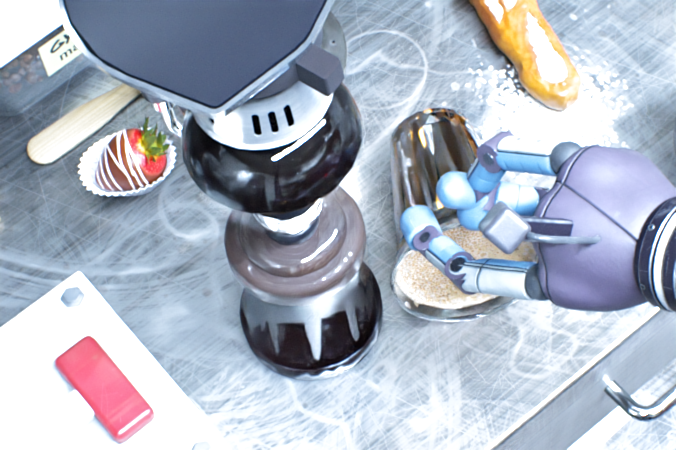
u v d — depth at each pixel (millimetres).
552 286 842
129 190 1100
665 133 1100
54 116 1148
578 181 830
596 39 1140
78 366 1021
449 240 909
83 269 1089
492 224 780
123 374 1018
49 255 1096
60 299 1062
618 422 1554
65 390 1031
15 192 1121
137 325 1066
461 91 1129
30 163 1131
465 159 1024
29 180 1125
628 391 1175
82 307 1058
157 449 1008
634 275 819
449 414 1019
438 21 1158
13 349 1048
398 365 1038
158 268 1085
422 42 1151
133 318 1069
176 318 1066
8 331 1054
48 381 1035
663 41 1134
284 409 1030
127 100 1144
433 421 1018
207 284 1076
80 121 1138
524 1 1129
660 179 833
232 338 1056
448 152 1028
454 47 1146
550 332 1039
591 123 1108
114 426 1000
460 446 1009
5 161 1134
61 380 1035
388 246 1078
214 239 1091
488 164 889
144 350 1040
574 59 1133
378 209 1091
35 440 1003
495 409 1018
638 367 1148
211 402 1037
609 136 1102
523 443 1041
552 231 812
